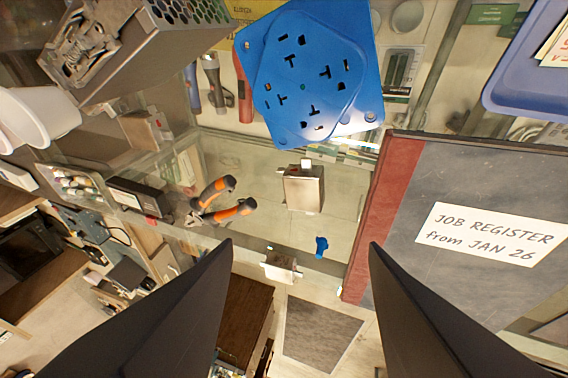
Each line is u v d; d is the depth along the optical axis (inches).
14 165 20.86
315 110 6.96
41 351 46.87
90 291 54.19
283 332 120.56
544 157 6.64
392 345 3.32
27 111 11.01
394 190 8.85
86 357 2.13
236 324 81.81
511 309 10.57
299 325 108.52
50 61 6.58
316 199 10.02
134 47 5.44
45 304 45.60
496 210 8.03
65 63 6.37
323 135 7.37
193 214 14.85
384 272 3.58
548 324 11.30
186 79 19.82
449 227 9.03
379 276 3.80
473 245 9.16
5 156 20.34
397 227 9.88
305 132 7.51
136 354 2.20
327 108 6.81
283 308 103.15
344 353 110.89
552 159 6.60
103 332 2.40
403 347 2.98
